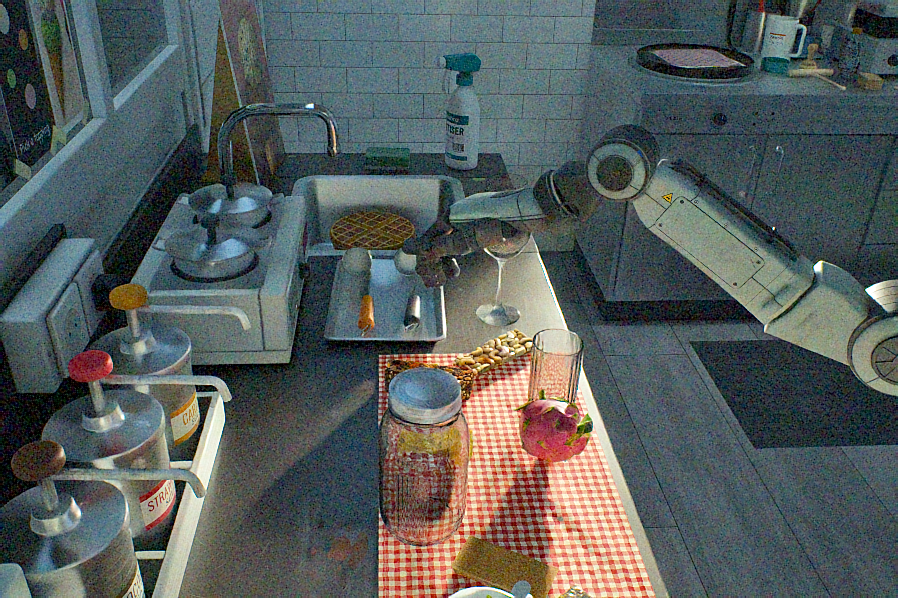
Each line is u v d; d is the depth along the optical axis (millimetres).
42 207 1091
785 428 2517
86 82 1320
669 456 2392
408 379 809
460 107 1760
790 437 2479
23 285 947
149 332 883
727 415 2573
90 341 1159
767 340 2971
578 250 3454
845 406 2626
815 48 2796
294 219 1270
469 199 965
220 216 1211
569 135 3309
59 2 1212
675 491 2262
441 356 1167
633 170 839
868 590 1977
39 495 686
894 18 2699
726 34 3129
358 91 3158
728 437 2476
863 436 2493
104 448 741
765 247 834
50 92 1176
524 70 3163
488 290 1345
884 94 2590
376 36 3059
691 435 2480
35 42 2983
